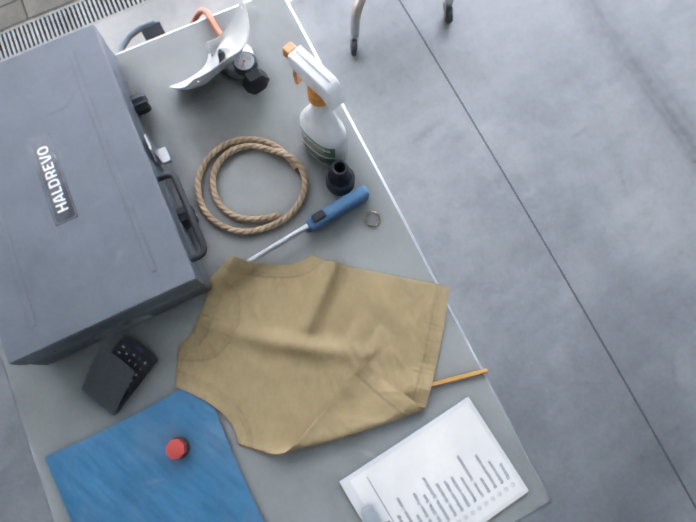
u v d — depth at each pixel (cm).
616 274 152.1
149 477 71.5
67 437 73.8
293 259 80.5
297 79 69.4
